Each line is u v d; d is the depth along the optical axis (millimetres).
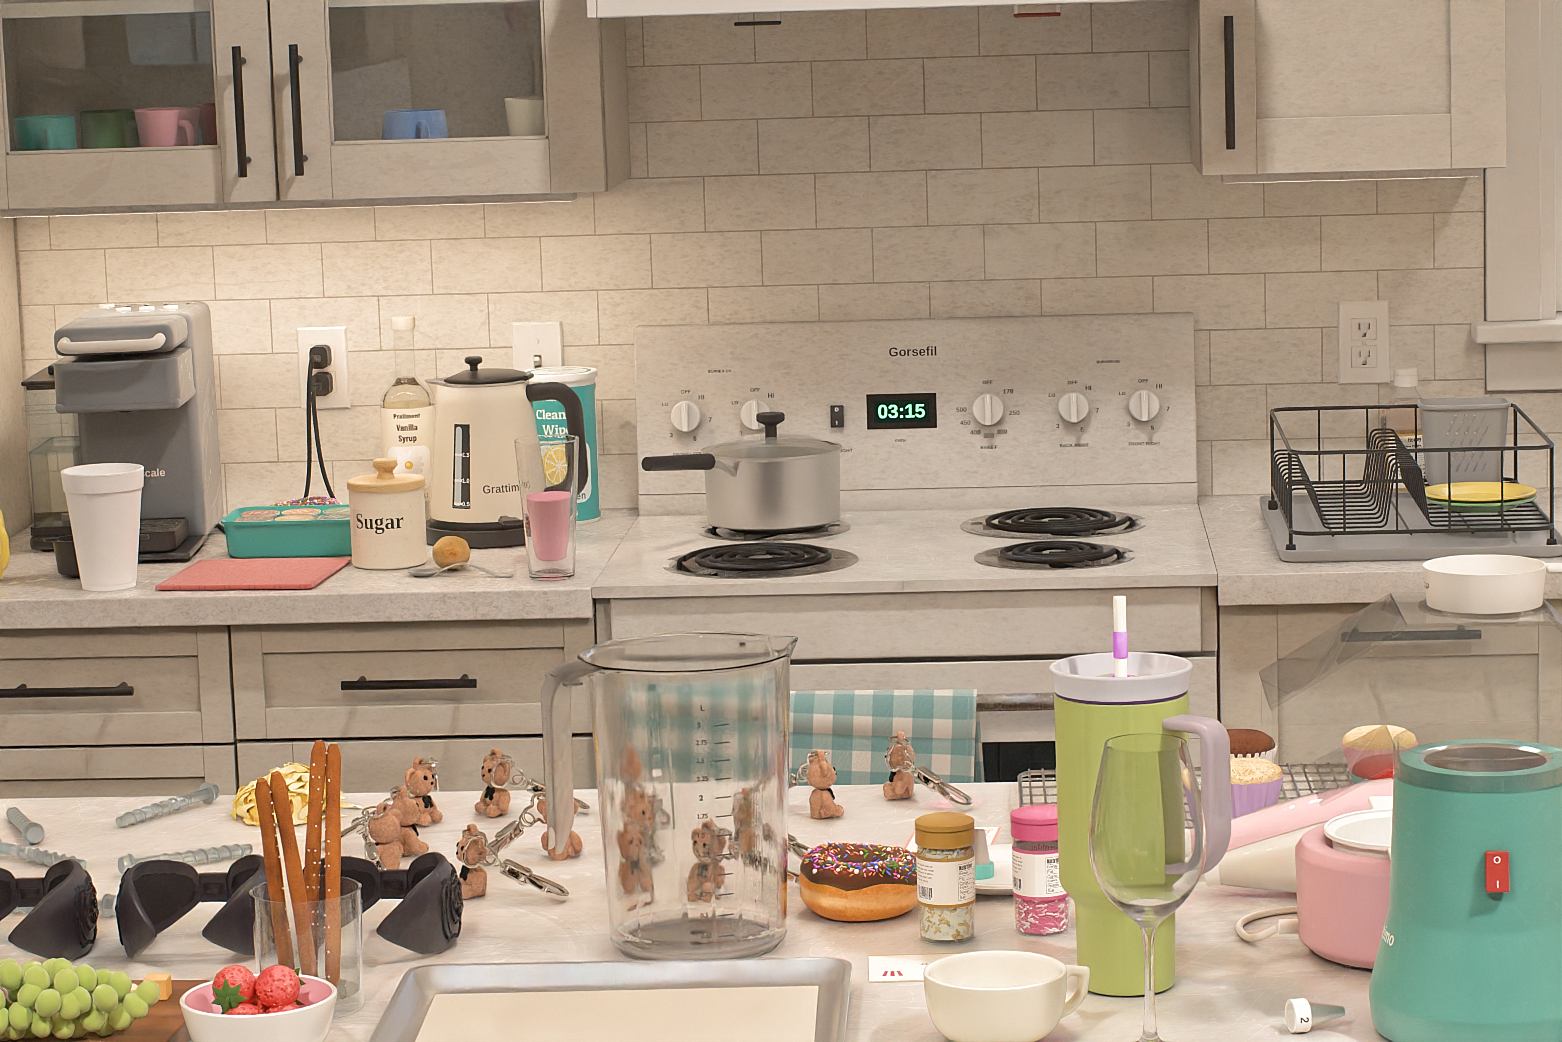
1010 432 5190
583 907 3159
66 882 3035
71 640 4770
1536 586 2652
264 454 5335
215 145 4973
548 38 4919
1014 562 4846
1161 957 2846
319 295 5295
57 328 5327
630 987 2899
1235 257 5205
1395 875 2700
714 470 5021
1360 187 5179
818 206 5231
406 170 4958
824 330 5200
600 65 4924
